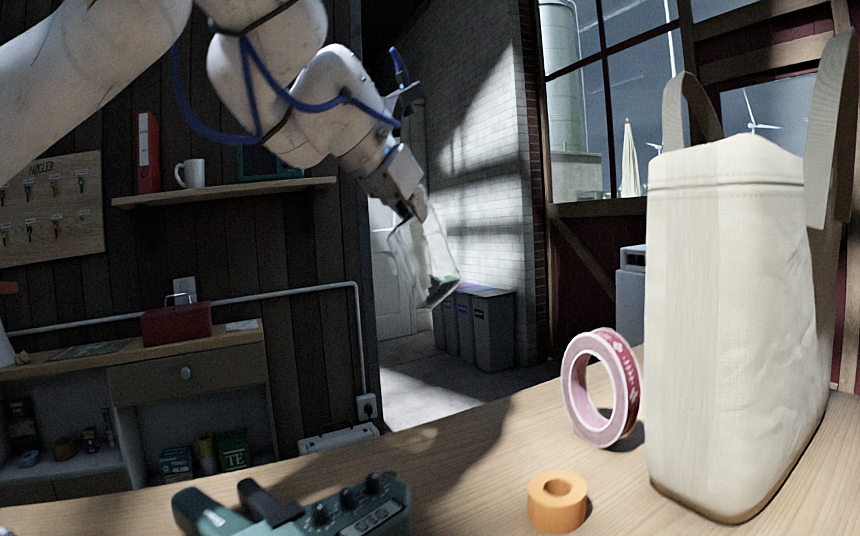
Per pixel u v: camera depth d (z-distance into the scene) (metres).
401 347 4.783
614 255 3.131
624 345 0.408
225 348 1.296
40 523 0.286
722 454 0.260
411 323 5.277
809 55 1.592
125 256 1.325
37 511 0.302
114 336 1.314
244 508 0.339
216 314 1.505
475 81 4.106
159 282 1.393
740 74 1.993
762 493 0.257
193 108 1.412
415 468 0.429
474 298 3.824
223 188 1.319
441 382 3.621
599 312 3.329
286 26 0.325
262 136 0.381
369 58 6.710
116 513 0.327
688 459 0.287
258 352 1.349
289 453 1.665
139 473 1.261
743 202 0.236
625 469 0.377
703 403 0.271
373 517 0.289
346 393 1.772
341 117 0.417
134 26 0.199
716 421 0.262
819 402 0.321
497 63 3.730
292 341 1.654
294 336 1.657
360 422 1.807
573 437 0.455
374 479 0.319
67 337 1.221
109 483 1.108
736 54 2.010
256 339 1.344
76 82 0.231
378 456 0.457
